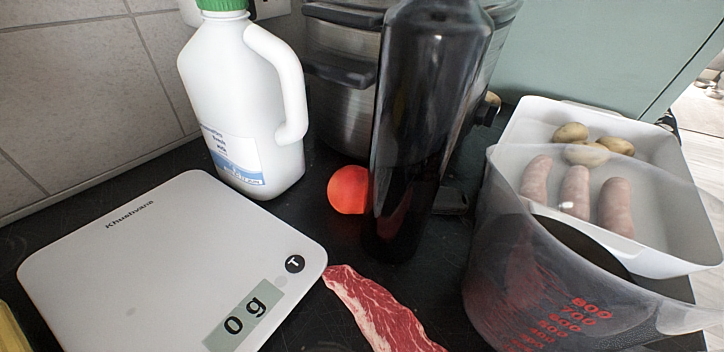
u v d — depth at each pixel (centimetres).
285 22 45.5
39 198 29.2
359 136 33.3
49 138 27.9
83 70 27.8
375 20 22.3
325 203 32.1
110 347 18.8
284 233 26.5
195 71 23.3
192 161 37.0
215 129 26.9
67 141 29.1
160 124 35.9
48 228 28.0
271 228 26.9
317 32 29.2
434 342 20.6
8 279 23.9
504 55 50.7
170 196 29.5
